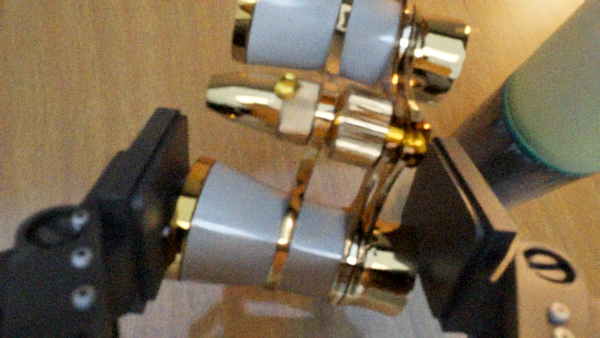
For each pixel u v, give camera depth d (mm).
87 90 241
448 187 92
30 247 60
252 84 85
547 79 144
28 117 232
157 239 85
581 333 60
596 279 230
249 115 85
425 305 217
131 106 240
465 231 82
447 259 89
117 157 93
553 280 70
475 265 81
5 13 254
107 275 69
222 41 261
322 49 106
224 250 93
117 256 68
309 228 99
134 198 72
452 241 88
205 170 97
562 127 145
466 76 270
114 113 238
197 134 238
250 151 237
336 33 101
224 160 234
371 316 212
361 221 104
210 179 96
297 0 100
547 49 147
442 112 258
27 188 218
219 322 205
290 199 96
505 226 76
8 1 257
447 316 91
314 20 102
